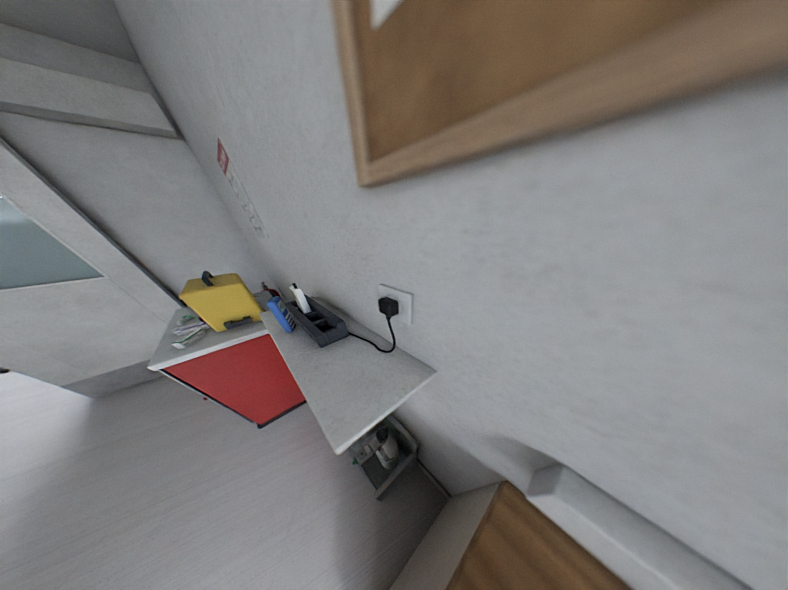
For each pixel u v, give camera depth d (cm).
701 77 6.5
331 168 27.0
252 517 81.8
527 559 27.3
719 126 7.6
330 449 105.3
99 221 115.6
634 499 18.6
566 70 8.7
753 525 13.0
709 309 9.9
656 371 12.7
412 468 95.3
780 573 13.3
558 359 17.1
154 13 47.1
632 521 18.5
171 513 84.2
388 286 31.2
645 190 9.5
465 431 38.6
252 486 91.7
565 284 13.9
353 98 16.5
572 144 10.4
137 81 101.9
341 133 22.3
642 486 17.4
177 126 116.4
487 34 9.8
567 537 29.0
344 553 71.6
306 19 18.2
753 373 9.9
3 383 167.9
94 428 123.8
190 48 41.8
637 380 13.7
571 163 10.8
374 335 46.1
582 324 14.4
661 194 9.2
